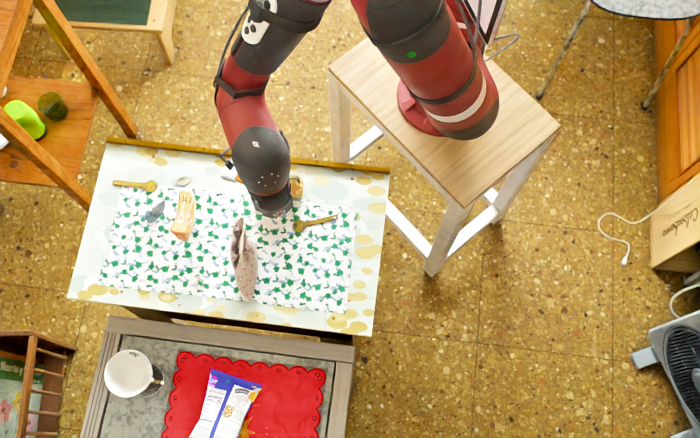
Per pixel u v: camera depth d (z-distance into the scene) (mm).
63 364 1986
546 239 2138
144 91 2337
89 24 2168
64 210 2204
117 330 1471
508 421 1966
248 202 1461
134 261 1425
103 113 2313
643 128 2253
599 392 1987
